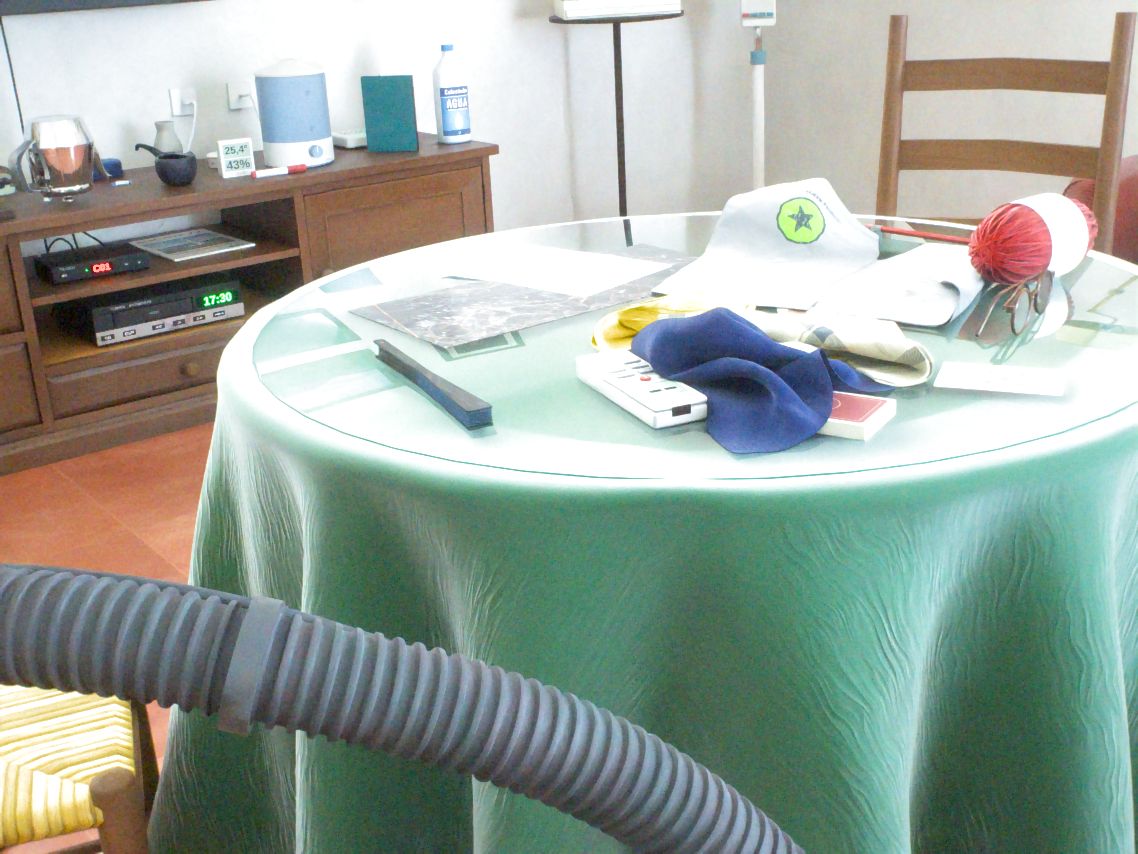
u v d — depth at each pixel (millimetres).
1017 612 990
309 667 358
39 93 3395
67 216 2950
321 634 367
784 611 919
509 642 958
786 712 935
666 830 390
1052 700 999
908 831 982
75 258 3137
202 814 1296
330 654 361
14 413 3005
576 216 4512
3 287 2926
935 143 2143
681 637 966
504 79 4212
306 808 1110
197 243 3406
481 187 3605
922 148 2154
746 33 4774
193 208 3137
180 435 3197
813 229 1493
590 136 4467
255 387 1168
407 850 1143
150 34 3525
